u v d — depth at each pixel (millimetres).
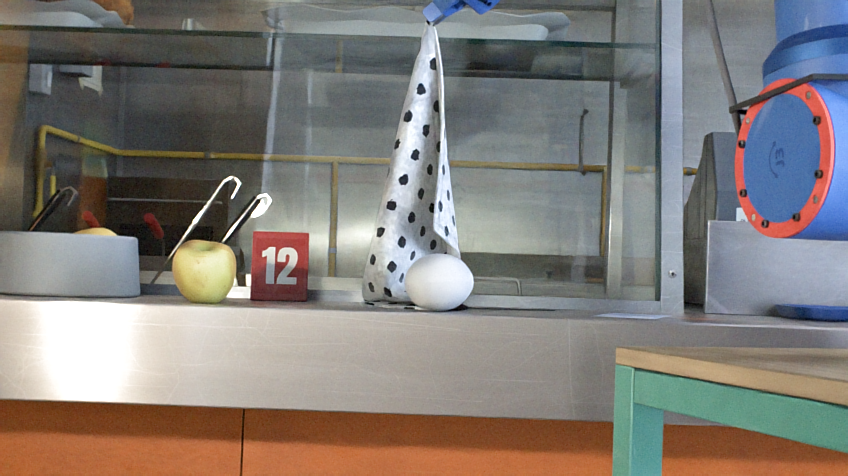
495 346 1318
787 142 911
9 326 1330
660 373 1052
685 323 1314
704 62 4183
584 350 1315
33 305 1330
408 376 1319
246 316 1324
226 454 1532
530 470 1523
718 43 981
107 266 1456
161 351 1325
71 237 1433
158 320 1326
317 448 1529
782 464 1516
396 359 1320
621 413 1105
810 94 888
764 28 4181
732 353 1069
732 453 1518
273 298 1547
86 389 1326
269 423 1531
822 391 843
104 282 1451
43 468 1536
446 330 1319
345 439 1529
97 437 1536
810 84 896
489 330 1318
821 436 845
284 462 1530
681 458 1519
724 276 1614
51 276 1422
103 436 1536
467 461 1525
